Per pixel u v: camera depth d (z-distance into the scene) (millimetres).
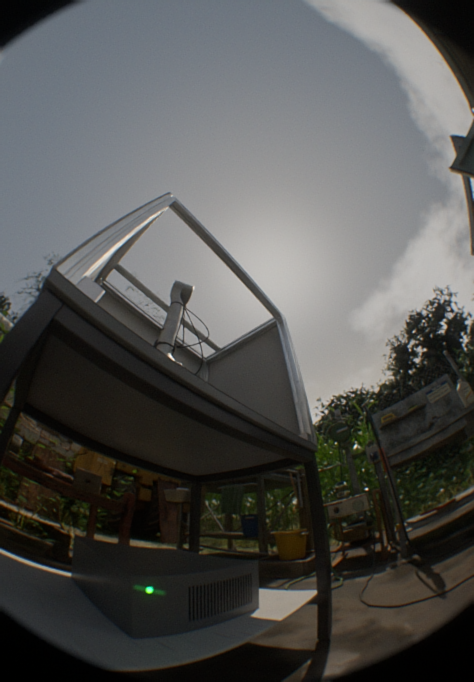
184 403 339
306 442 613
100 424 505
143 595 154
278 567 933
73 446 2279
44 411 498
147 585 175
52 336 286
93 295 281
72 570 223
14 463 417
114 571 191
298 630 194
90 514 765
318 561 360
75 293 252
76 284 261
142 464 701
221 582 260
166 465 751
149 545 1953
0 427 1256
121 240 388
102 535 1788
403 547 585
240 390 1097
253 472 714
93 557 235
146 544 1983
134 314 1143
